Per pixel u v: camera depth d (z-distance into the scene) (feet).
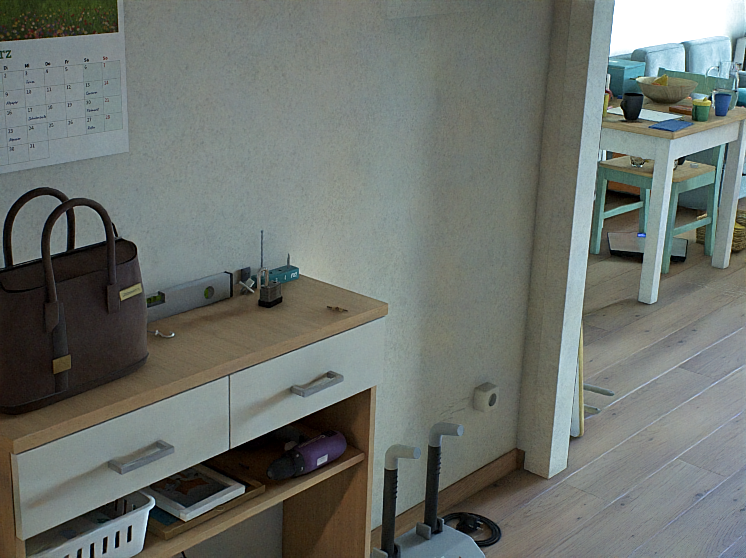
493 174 10.103
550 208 10.673
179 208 7.471
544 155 10.587
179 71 7.202
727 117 16.612
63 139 6.644
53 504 6.018
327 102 8.283
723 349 14.797
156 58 7.044
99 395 6.240
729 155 17.466
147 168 7.195
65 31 6.487
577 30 10.064
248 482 7.546
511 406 11.317
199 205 7.595
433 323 9.962
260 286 7.503
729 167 17.508
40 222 6.701
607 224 20.124
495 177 10.138
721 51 23.638
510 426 11.397
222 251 7.854
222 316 7.421
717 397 13.383
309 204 8.400
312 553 8.776
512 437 11.480
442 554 9.536
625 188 21.323
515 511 10.783
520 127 10.245
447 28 9.120
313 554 8.771
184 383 6.507
